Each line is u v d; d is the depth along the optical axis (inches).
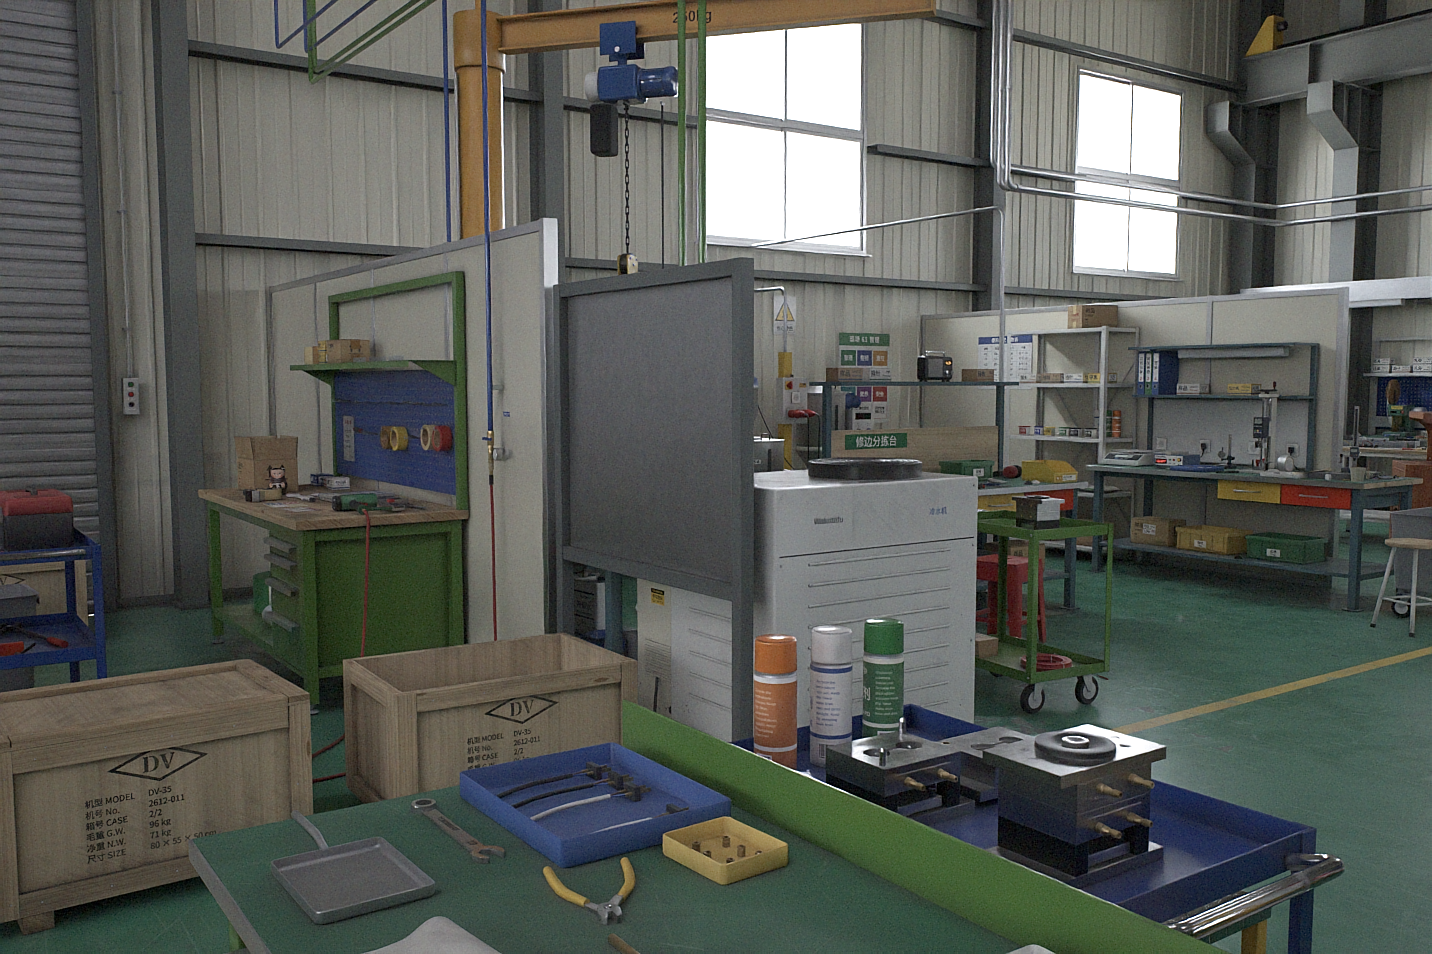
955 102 440.00
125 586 292.96
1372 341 510.70
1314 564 302.81
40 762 118.48
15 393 273.33
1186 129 519.17
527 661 168.72
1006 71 437.68
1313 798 157.54
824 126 405.40
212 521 249.17
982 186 446.16
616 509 171.39
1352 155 494.71
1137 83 497.35
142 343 291.40
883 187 422.67
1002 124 416.66
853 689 155.33
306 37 286.34
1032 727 190.17
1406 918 122.21
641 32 222.41
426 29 325.77
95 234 278.70
